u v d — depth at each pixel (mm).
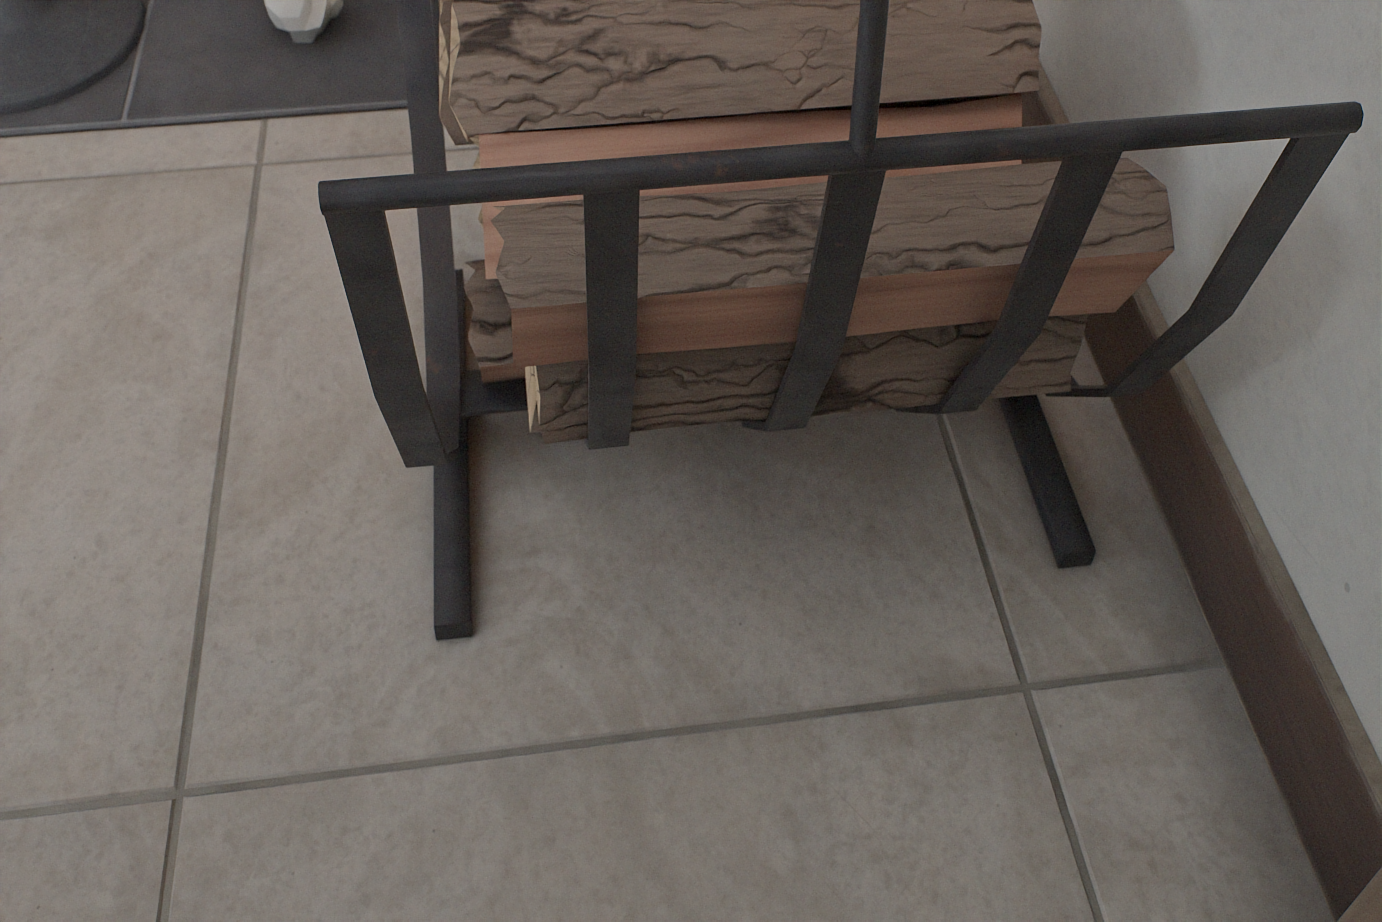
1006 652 687
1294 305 607
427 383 735
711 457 765
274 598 698
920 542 730
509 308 686
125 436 765
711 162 432
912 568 719
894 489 753
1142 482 761
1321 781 602
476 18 631
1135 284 563
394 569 711
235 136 939
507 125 621
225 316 827
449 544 706
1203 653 690
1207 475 686
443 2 721
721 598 704
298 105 954
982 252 528
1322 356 588
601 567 715
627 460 762
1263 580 638
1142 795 639
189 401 783
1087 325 824
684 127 634
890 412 789
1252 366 647
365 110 966
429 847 614
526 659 678
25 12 970
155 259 858
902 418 787
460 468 739
